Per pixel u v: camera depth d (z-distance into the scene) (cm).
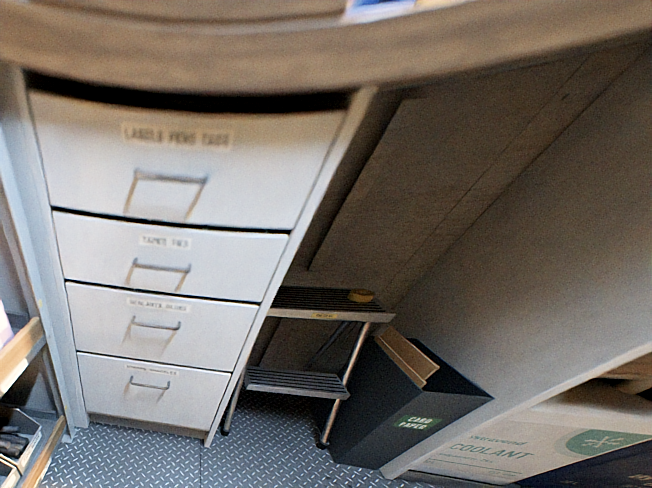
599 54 74.9
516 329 75.1
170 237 54.6
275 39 37.8
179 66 39.7
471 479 99.2
